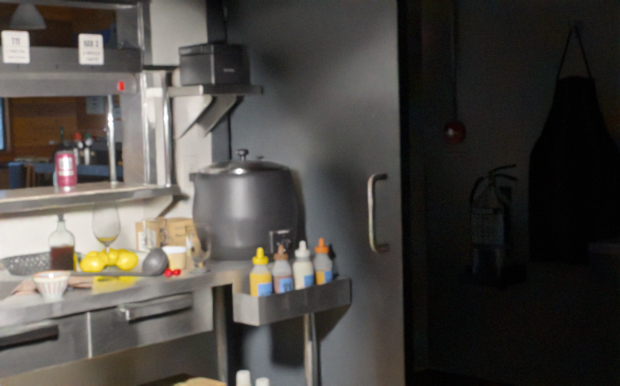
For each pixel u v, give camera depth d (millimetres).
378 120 3014
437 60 4416
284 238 3113
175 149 3492
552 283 4093
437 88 4429
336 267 3231
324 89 3209
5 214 3033
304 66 3283
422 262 4539
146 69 3172
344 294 3138
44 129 15564
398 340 3019
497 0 4168
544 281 4120
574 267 4014
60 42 15704
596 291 3953
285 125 3392
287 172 3169
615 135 3839
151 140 3407
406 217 2983
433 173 4485
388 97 2971
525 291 4190
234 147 3652
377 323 3091
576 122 3914
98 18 15306
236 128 3632
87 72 2997
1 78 2932
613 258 3495
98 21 15312
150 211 3369
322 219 3270
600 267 3534
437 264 4513
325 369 3320
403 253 2983
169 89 3345
